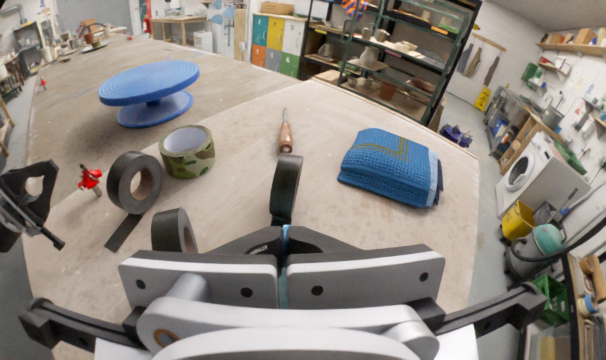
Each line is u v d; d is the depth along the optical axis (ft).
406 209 1.310
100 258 0.738
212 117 1.674
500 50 11.705
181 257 0.167
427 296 0.180
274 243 0.323
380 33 5.299
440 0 5.565
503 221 5.446
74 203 0.874
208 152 1.191
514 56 11.265
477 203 1.486
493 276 4.425
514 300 0.169
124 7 15.158
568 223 4.216
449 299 0.919
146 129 1.535
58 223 0.761
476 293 4.062
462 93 15.357
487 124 12.440
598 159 3.433
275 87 2.418
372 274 0.167
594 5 2.717
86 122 1.486
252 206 1.137
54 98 1.755
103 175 1.061
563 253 2.892
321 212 1.188
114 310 0.616
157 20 11.851
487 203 6.453
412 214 1.289
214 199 1.121
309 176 1.369
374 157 1.377
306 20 7.499
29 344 1.434
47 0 7.591
